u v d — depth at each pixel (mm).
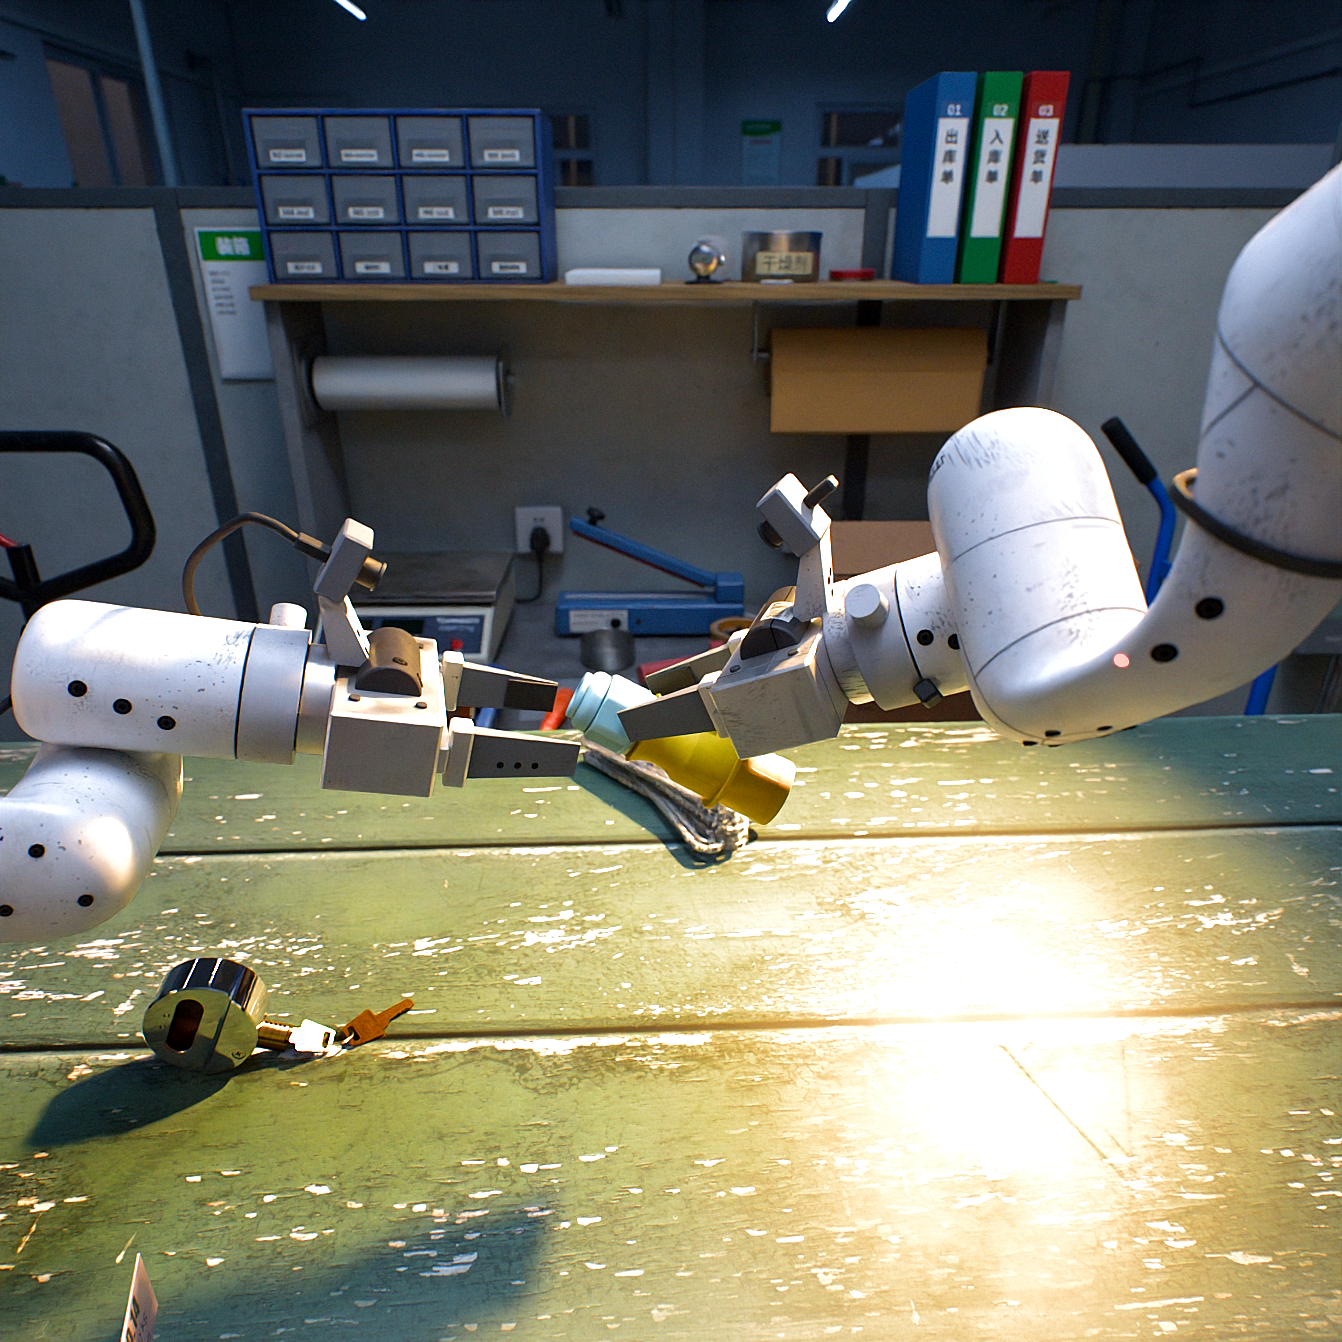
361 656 510
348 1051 652
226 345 1625
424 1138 589
